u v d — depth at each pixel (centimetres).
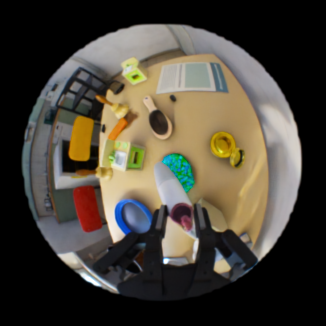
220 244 5.8
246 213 20.9
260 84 12.5
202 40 23.9
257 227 17.8
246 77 18.0
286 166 11.2
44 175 104.5
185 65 30.1
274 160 18.0
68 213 113.7
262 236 15.8
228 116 24.8
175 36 67.7
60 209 99.9
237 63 16.7
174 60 32.7
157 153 33.2
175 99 30.3
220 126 25.9
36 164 83.2
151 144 34.3
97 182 126.0
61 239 50.6
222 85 24.7
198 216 8.8
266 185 18.8
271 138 18.2
